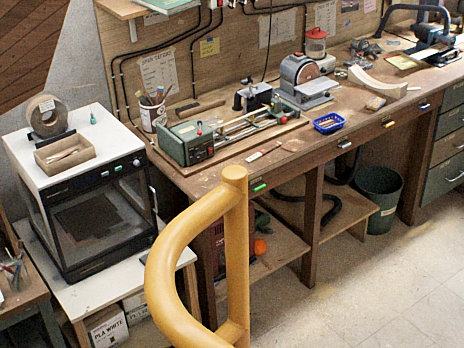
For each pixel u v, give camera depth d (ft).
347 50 9.306
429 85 8.235
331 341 8.178
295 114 7.496
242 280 6.421
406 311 8.537
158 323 4.396
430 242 9.706
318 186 7.775
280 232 8.756
